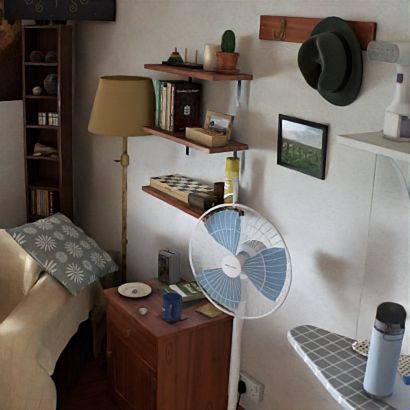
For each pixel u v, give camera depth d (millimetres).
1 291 2874
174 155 2839
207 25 2486
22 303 2530
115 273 3560
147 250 3190
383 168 1846
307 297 2217
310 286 2196
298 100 2113
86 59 3496
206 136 2284
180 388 2521
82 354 2943
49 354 2349
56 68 3409
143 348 2494
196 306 2614
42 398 2281
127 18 3031
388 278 1887
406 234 1806
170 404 2514
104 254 2961
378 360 1482
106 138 3411
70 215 3617
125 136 2652
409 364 1673
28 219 3541
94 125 2702
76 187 3869
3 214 3645
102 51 3311
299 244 2215
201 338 2509
